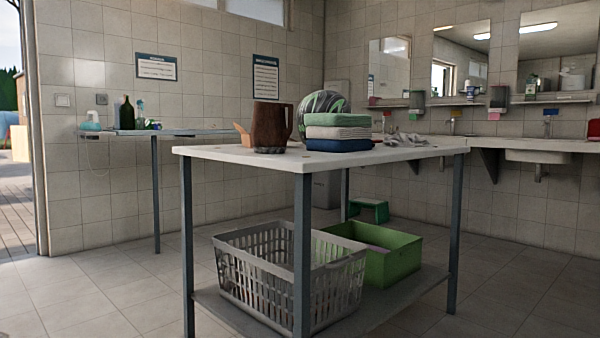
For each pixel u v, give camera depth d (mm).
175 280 2213
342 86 4028
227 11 3510
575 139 2676
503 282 2238
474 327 1739
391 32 3701
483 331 1706
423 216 3575
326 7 4293
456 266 1828
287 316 1358
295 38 4024
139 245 2825
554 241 2808
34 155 2510
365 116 1407
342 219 2327
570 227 2730
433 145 1809
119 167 2830
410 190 3658
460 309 1906
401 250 1718
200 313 1837
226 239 1606
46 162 2494
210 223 3440
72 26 2542
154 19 2934
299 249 1035
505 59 2973
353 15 4023
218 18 3338
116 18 2736
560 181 2757
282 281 1225
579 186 2676
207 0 3354
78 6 2559
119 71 2778
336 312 1352
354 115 1354
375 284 1660
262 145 1216
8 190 4926
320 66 4340
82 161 2648
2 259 2508
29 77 2458
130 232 2926
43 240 2581
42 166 2545
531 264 2531
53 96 2494
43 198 2563
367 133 1420
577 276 2338
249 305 1480
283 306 1243
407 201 3690
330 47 4287
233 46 3472
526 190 2923
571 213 2720
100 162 2732
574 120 2673
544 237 2854
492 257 2657
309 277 1056
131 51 2829
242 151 1317
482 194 3166
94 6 2628
